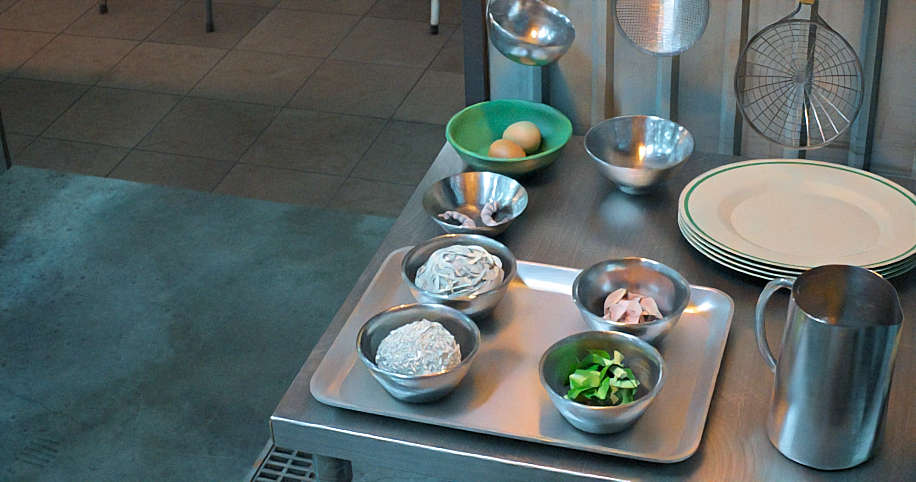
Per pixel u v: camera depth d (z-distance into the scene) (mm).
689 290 1537
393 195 3386
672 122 1853
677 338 1562
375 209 3336
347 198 3381
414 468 1445
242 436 2664
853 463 1365
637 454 1373
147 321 2983
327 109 3765
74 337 2939
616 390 1425
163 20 4303
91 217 3344
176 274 3130
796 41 1742
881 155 1880
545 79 1968
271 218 3316
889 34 1788
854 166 1888
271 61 4025
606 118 1968
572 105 1984
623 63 1926
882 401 1336
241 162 3542
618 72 1936
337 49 4076
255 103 3809
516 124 1894
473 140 1920
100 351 2896
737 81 1876
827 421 1340
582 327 1585
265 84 3903
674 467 1387
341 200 3374
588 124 1992
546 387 1406
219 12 4335
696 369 1515
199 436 2665
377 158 3537
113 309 3022
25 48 4182
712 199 1736
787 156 1914
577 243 1730
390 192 3398
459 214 1767
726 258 1642
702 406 1436
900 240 1646
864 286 1376
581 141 1941
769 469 1378
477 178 1808
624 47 1913
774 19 1827
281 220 3307
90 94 3896
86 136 3688
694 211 1708
